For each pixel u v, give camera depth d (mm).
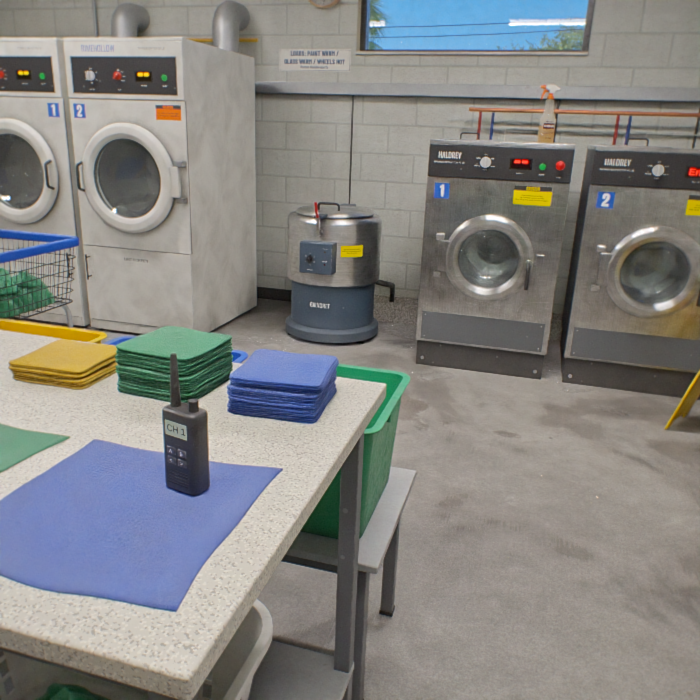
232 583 690
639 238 3437
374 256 4307
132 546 741
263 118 5065
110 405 1117
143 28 5081
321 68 4824
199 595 671
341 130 4920
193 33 5023
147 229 4078
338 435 1036
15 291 2803
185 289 4178
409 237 5015
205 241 4252
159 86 3815
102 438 998
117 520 788
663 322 3583
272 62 4916
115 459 931
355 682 1579
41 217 4290
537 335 3799
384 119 4806
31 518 786
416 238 5002
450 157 3638
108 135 3945
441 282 3871
